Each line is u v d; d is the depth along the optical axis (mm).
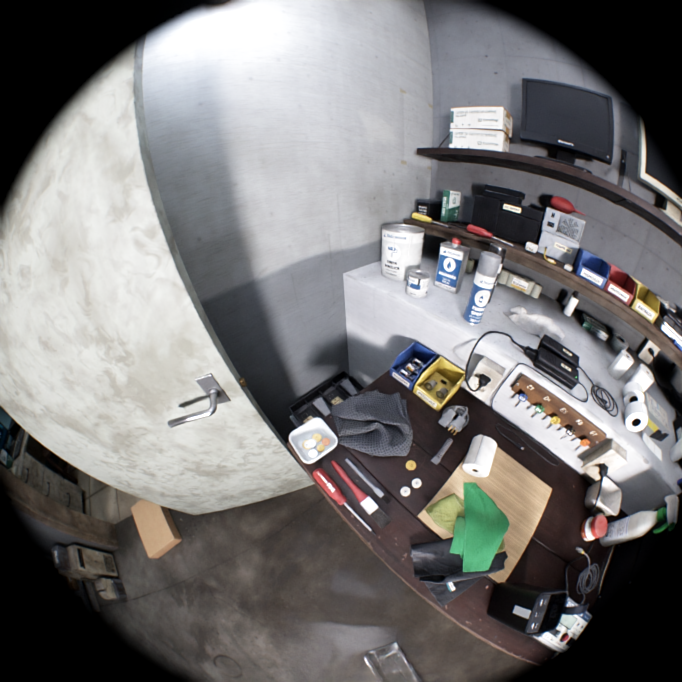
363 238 797
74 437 261
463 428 503
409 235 636
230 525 877
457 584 228
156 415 364
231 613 471
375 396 589
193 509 808
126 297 213
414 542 316
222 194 406
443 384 617
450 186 788
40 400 162
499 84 300
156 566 555
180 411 389
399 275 745
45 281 109
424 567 269
